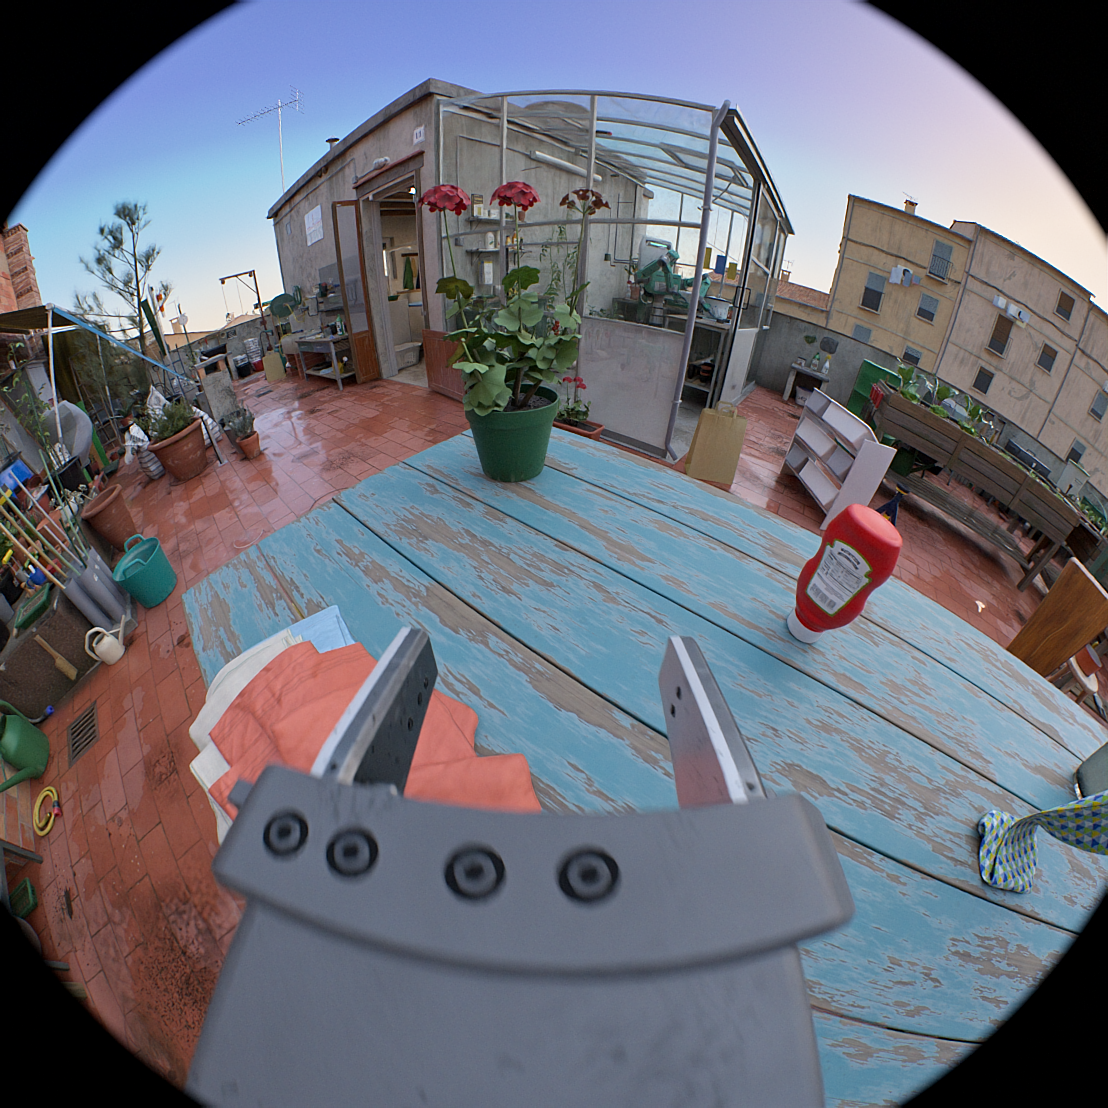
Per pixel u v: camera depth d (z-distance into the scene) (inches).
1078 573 13.86
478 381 16.50
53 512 35.53
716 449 76.24
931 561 64.09
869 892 5.98
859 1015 3.08
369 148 69.86
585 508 19.56
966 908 4.08
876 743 9.71
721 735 2.72
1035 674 10.16
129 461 74.57
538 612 14.38
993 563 65.54
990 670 11.09
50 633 25.83
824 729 10.45
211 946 15.05
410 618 13.89
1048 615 17.51
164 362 153.09
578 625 13.97
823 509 69.36
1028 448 76.73
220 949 15.26
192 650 41.90
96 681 33.04
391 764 3.04
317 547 16.77
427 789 8.09
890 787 8.38
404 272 213.10
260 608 13.68
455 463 22.94
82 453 72.46
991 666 11.25
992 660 11.52
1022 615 49.66
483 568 16.05
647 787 9.55
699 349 173.24
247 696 8.66
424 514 18.86
